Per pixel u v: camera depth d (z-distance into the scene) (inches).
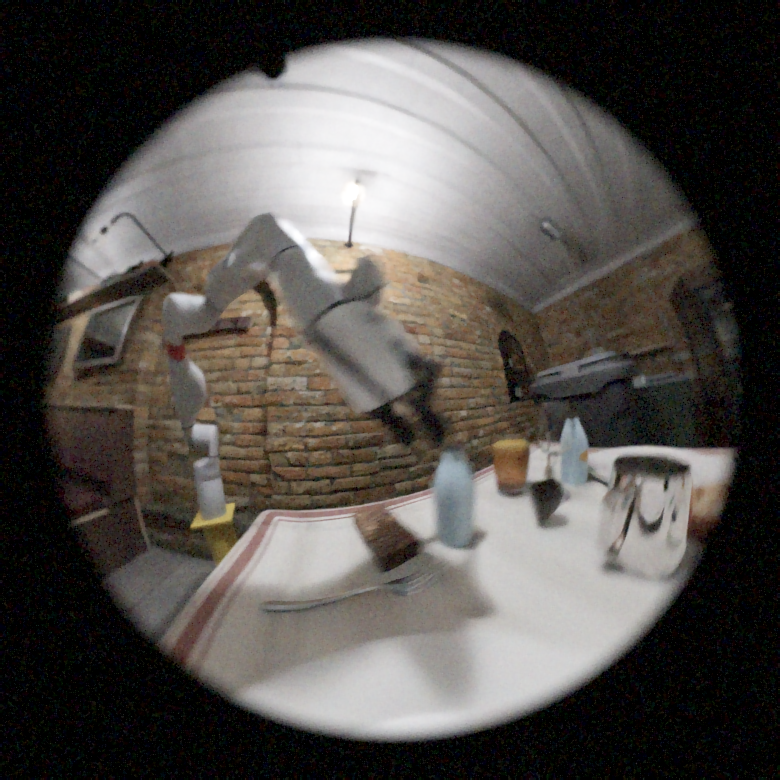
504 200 25.89
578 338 56.33
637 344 25.98
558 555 2.86
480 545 5.25
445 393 41.03
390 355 4.75
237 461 25.29
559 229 23.63
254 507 24.50
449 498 6.09
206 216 16.22
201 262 22.91
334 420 31.26
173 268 18.45
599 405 20.83
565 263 41.34
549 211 23.32
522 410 53.42
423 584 3.72
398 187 26.95
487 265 55.80
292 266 4.61
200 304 6.93
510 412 50.24
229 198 15.73
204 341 26.04
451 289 52.28
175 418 20.19
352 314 4.73
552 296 65.26
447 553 5.26
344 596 2.93
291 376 29.85
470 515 5.83
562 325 64.42
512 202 25.49
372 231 41.28
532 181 16.56
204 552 12.46
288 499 24.54
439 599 2.92
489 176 19.52
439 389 41.04
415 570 4.51
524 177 16.44
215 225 20.37
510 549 4.36
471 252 50.08
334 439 30.20
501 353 54.57
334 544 6.18
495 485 10.98
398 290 43.44
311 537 6.47
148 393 16.20
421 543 6.26
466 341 48.56
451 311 48.46
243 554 3.75
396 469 33.82
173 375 6.85
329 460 29.30
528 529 5.11
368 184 25.47
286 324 30.98
